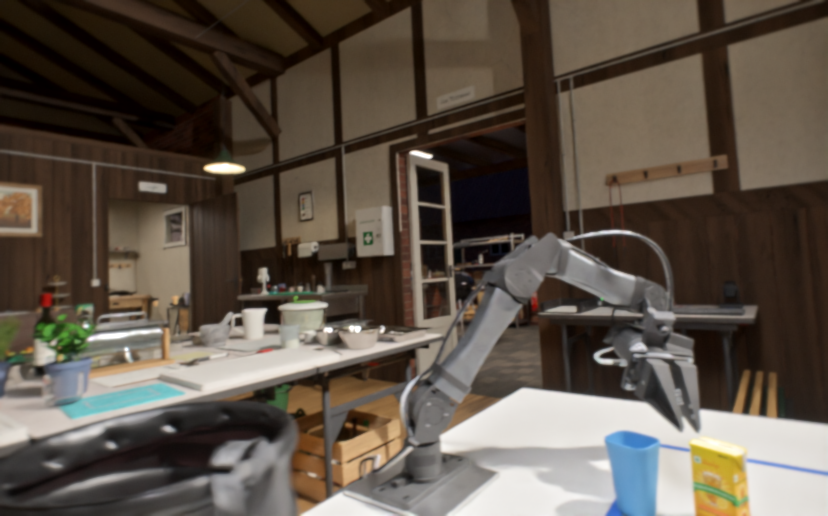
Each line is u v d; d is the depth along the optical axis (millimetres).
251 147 6004
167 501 253
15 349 4130
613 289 803
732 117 2775
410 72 4348
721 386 2795
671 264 2971
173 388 1385
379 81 4596
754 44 2715
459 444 931
